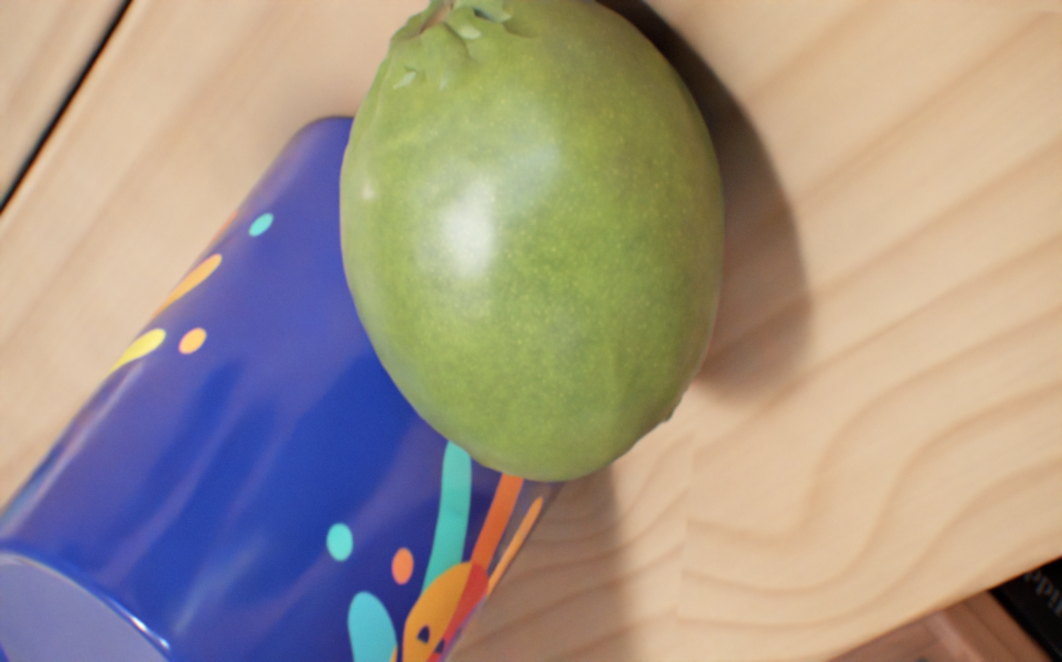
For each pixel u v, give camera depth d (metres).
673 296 0.429
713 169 0.442
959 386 0.460
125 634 0.478
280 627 0.477
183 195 0.594
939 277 0.445
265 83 0.543
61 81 0.598
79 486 0.485
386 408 0.495
